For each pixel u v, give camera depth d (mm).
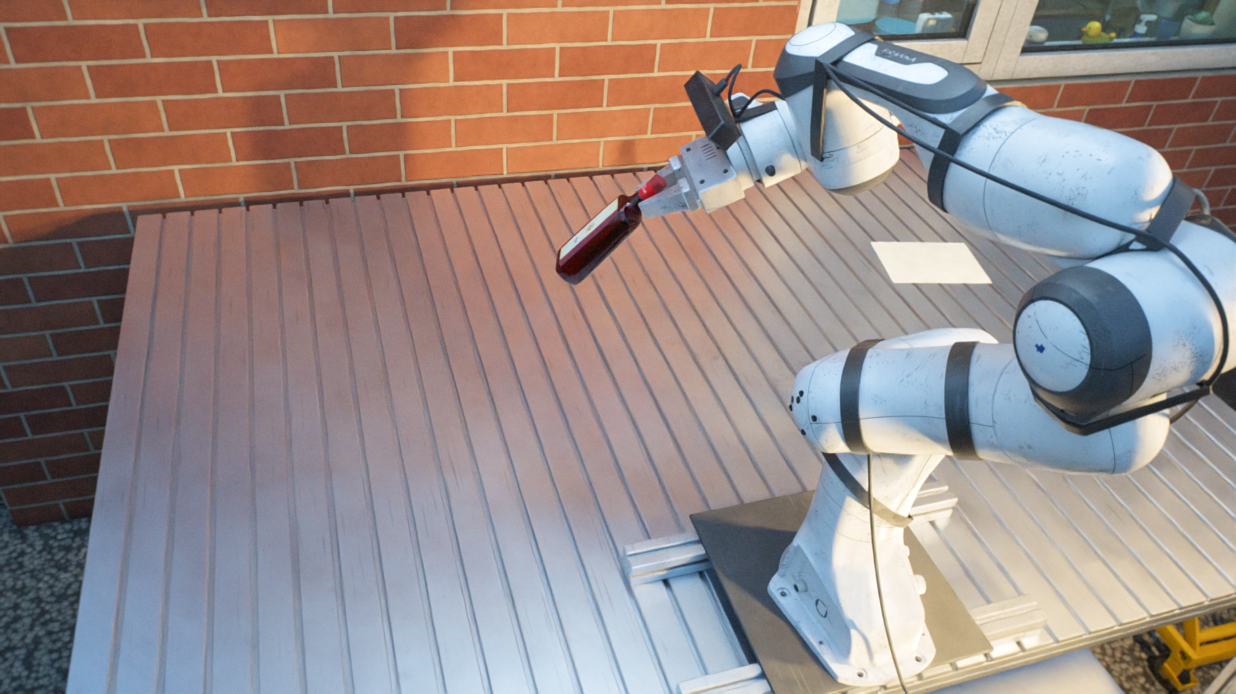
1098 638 1259
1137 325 632
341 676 1105
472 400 1495
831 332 1709
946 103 793
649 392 1560
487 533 1287
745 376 1592
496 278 1763
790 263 1880
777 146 1053
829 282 1837
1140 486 1455
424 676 1113
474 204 1967
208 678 1103
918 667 1110
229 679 1091
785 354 1648
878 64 865
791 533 1268
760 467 1427
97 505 1275
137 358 1514
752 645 1126
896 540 1105
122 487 1303
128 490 1300
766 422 1507
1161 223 679
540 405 1498
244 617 1157
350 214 1901
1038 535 1360
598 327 1669
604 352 1615
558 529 1302
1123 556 1341
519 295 1728
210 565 1227
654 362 1604
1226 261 676
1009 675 1952
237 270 1722
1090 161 691
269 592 1188
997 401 802
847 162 972
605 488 1369
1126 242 691
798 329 1708
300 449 1384
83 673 1084
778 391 1569
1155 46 2479
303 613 1167
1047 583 1304
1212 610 1351
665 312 1719
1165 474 1480
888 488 1036
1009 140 753
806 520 1155
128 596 1168
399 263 1778
